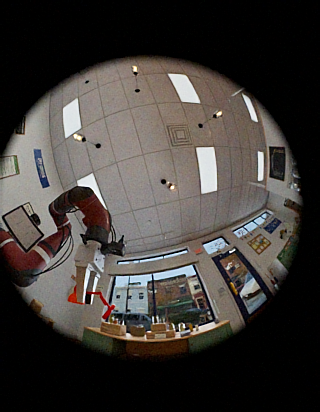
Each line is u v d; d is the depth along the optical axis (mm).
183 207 2283
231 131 1355
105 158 1728
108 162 1772
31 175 912
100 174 1871
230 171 1863
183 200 2202
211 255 2011
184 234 2669
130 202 2185
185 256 2211
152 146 1673
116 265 2431
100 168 1807
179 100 1135
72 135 1370
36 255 177
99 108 1161
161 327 749
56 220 394
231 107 958
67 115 1051
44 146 1116
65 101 785
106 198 2119
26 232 204
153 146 1673
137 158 1776
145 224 2456
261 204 2355
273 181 950
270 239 1245
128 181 1977
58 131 1217
